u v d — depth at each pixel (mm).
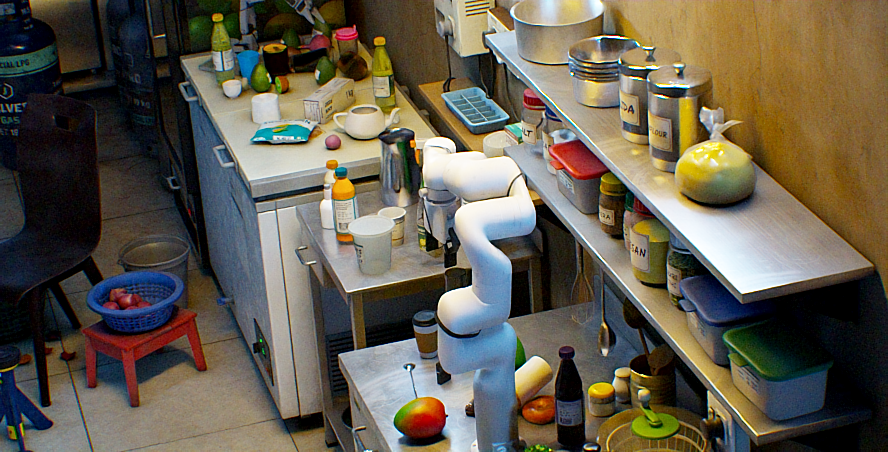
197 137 7214
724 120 4298
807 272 3714
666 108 4099
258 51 7196
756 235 3867
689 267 4202
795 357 3828
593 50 4584
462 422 4829
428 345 5097
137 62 8464
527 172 4945
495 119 5780
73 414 6762
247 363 6992
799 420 3824
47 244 6976
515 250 5758
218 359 7033
